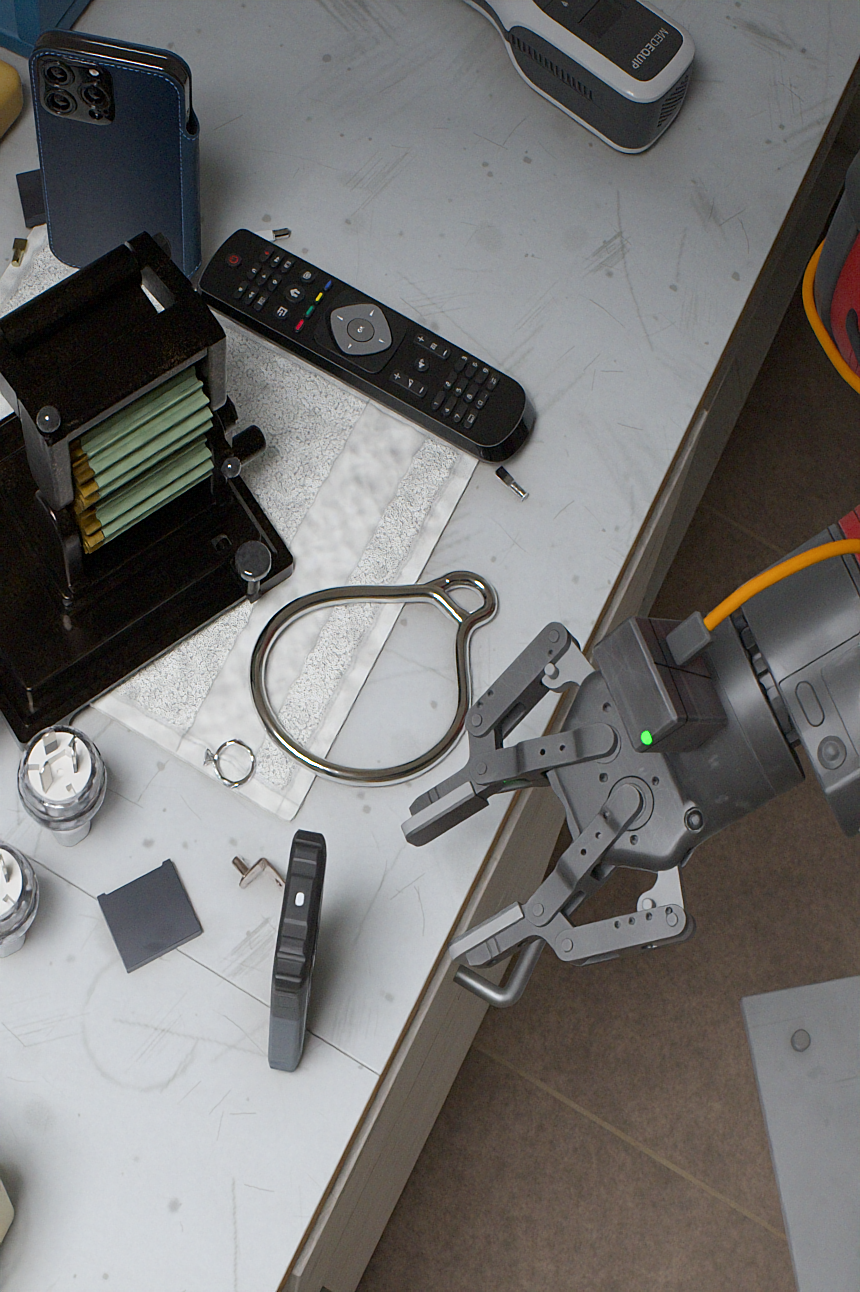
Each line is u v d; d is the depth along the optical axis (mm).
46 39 890
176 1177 922
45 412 825
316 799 972
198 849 964
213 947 951
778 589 788
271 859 963
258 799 966
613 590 1017
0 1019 939
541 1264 1852
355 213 1063
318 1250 989
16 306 1037
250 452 968
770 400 2101
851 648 770
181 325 851
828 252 805
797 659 778
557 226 1065
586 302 1052
